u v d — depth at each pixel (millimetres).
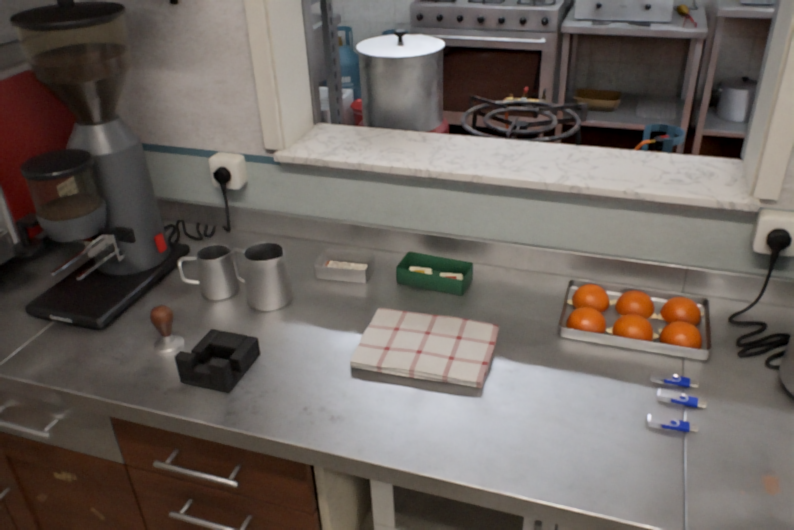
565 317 1369
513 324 1358
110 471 1378
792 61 1165
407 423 1137
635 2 4048
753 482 1011
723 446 1072
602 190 1364
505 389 1199
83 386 1243
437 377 1214
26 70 1488
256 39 1460
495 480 1030
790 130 1219
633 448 1074
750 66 4497
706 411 1137
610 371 1230
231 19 1468
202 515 1351
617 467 1043
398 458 1073
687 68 4555
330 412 1165
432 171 1462
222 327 1382
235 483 1192
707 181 1368
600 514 972
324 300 1452
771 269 1313
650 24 3991
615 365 1244
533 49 4164
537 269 1515
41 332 1388
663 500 989
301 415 1161
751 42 4427
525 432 1111
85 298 1434
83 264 1554
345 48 5077
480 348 1267
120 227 1364
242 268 1574
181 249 1599
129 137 1421
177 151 1689
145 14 1528
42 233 1590
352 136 1643
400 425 1133
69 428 1347
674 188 1346
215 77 1552
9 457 1495
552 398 1176
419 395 1193
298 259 1600
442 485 1042
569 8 4562
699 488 1005
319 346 1319
